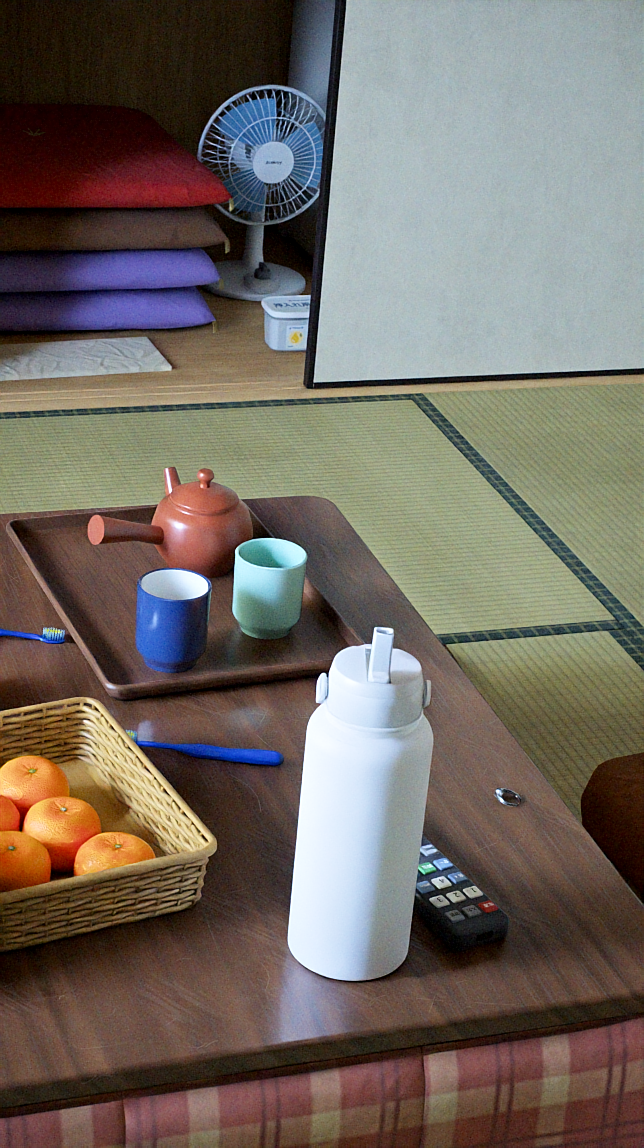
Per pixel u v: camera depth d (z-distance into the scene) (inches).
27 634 79.78
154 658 77.82
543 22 140.90
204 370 149.42
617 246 150.14
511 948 65.28
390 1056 61.86
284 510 92.09
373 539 127.32
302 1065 61.10
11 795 67.64
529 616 120.09
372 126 140.34
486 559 126.18
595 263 150.19
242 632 81.58
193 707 76.57
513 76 141.93
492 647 116.43
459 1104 62.68
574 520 132.16
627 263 151.01
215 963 63.38
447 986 63.33
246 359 152.00
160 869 64.09
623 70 144.27
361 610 84.37
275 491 132.28
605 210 148.57
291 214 163.34
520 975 64.11
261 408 144.09
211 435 139.26
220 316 159.45
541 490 135.82
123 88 170.68
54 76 168.50
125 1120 59.28
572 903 67.68
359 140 140.49
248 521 85.23
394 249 144.79
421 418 144.89
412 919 66.19
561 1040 63.50
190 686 77.09
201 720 75.81
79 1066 58.76
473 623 118.76
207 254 172.11
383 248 144.50
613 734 109.14
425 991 63.03
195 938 64.39
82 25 167.42
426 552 126.34
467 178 144.17
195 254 154.71
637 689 113.59
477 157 143.71
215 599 83.82
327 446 139.25
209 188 151.56
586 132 145.45
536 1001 63.05
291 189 160.80
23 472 131.66
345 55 137.59
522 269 148.57
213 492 84.73
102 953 63.35
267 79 174.13
